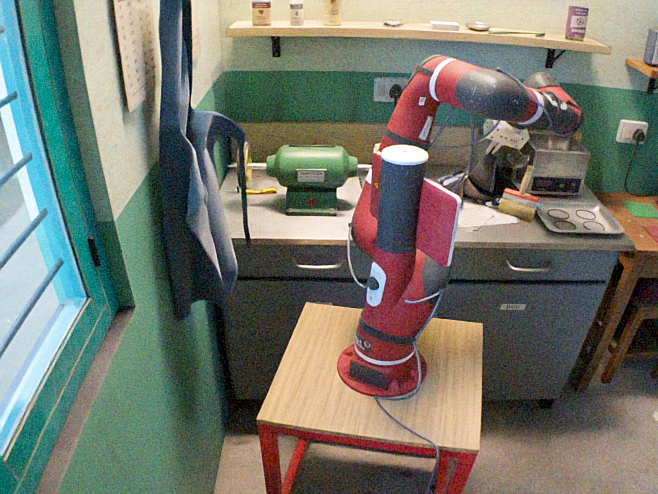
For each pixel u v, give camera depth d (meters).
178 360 1.336
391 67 1.757
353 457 1.863
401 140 1.206
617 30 1.628
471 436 1.173
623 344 1.989
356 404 1.261
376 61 1.747
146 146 1.065
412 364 1.312
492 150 1.608
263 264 1.607
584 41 1.570
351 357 1.301
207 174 1.223
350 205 1.684
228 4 1.640
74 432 0.770
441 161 1.938
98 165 0.853
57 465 0.717
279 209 1.661
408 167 0.990
